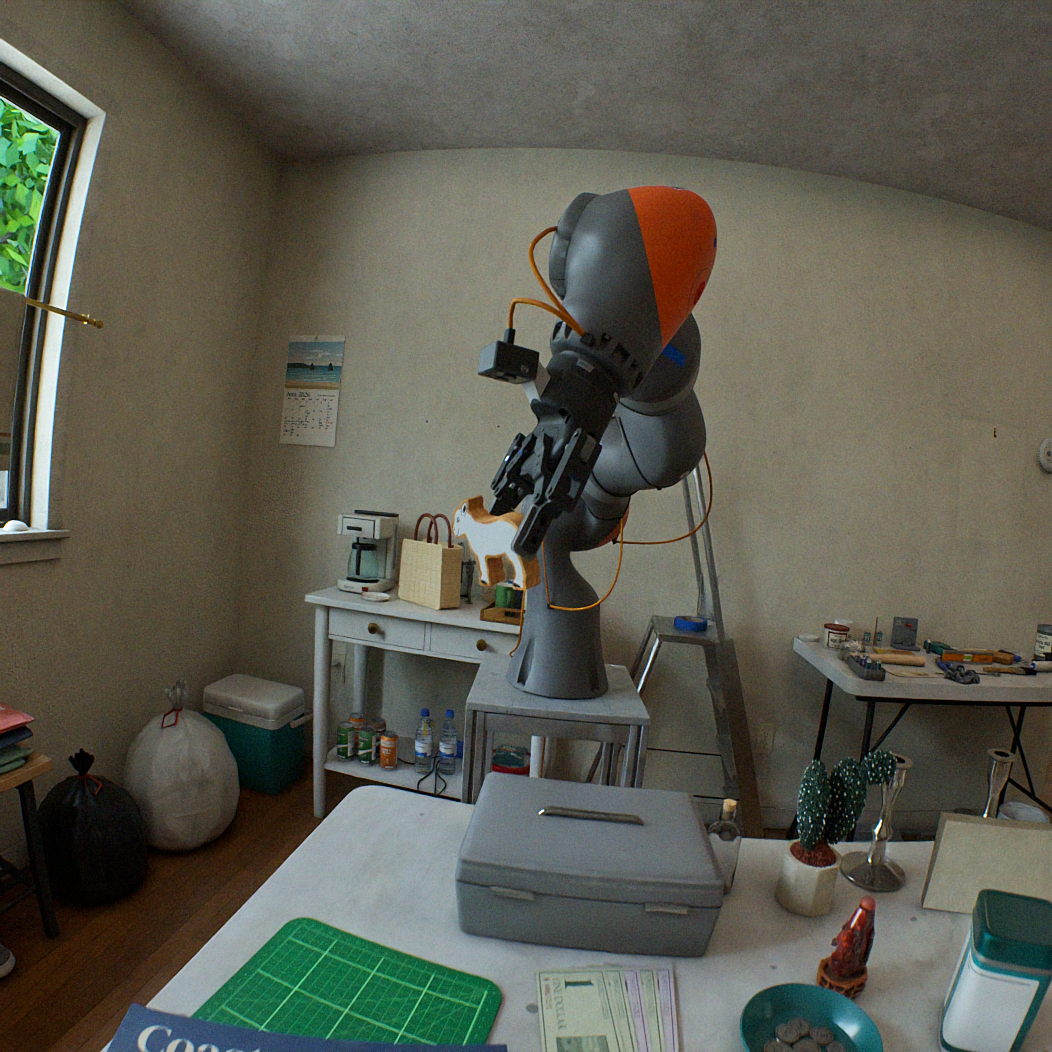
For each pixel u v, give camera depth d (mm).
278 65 1704
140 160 1555
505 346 487
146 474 1821
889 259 2051
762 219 2120
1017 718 2005
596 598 1299
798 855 567
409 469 2331
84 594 1560
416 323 2316
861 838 1873
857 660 1632
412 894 556
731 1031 395
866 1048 346
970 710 2039
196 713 1810
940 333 2030
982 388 2008
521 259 2253
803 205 2095
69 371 1416
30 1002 828
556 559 1246
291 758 2157
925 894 535
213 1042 281
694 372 713
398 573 2347
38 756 1104
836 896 576
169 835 1524
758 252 2127
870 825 1749
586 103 1903
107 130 1373
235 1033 294
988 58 1198
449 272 2293
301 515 2402
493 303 2272
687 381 710
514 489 587
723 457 2167
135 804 1460
